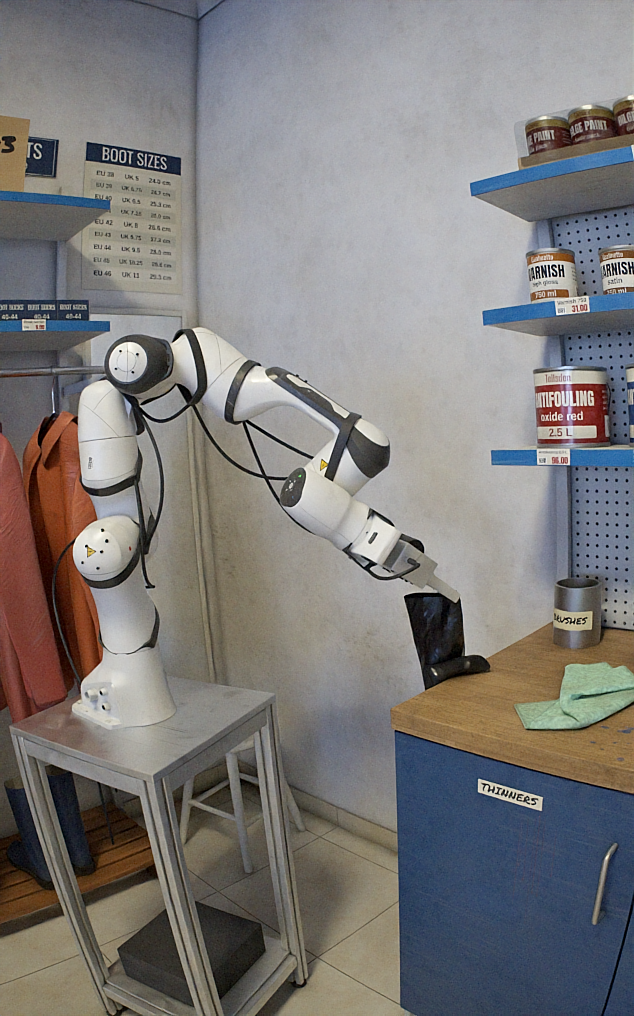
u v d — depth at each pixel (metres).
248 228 2.160
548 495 1.535
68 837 1.718
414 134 1.631
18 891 1.607
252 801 2.424
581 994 0.887
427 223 1.657
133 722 1.164
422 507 1.806
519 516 1.599
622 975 0.830
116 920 1.659
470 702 1.116
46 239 1.904
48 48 1.802
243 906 1.765
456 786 1.043
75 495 1.513
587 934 0.878
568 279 1.202
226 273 2.271
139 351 1.048
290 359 2.093
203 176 2.310
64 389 2.012
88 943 1.210
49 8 1.759
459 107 1.516
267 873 1.943
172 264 2.312
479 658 1.253
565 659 1.279
